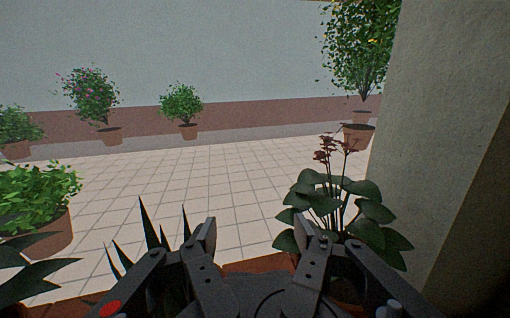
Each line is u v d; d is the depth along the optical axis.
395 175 0.418
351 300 0.326
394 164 0.417
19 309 0.309
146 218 0.279
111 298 0.080
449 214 0.325
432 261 0.361
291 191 0.382
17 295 0.264
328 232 0.313
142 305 0.088
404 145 0.390
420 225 0.376
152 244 0.299
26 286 0.275
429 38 0.325
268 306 0.076
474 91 0.277
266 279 0.089
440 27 0.308
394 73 0.394
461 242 0.352
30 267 0.311
